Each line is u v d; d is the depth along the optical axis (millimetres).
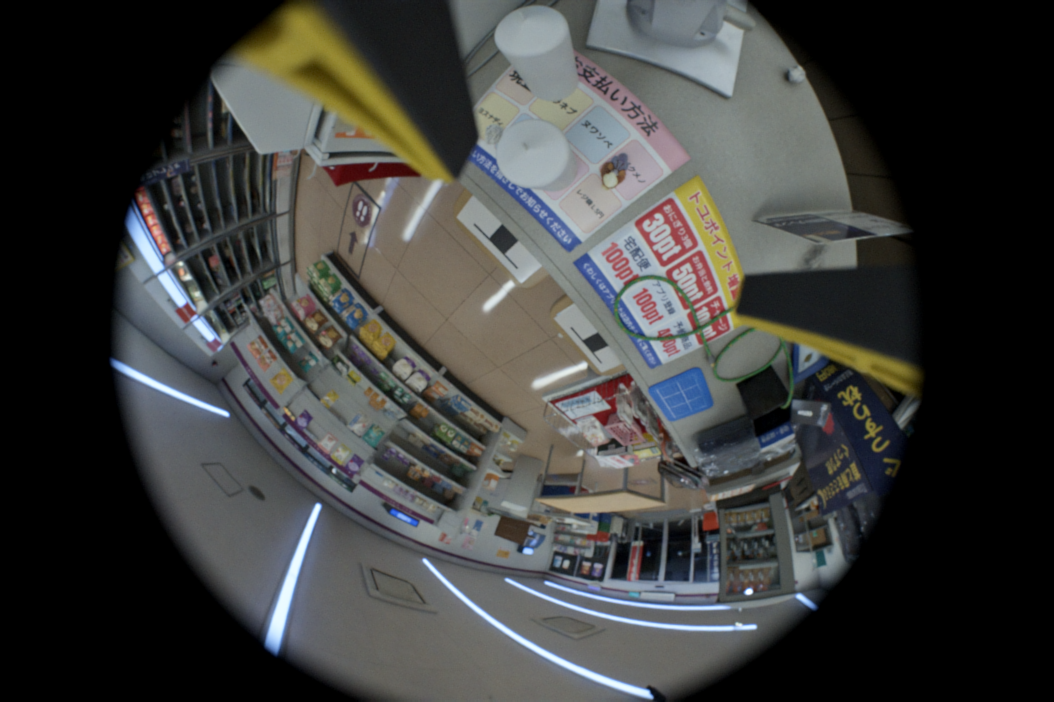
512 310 1397
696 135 146
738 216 182
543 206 282
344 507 2701
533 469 2701
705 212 203
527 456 2857
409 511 1390
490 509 3249
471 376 2007
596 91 157
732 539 482
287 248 1739
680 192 203
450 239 1221
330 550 1139
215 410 1123
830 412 130
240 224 872
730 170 152
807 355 206
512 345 1585
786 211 132
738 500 622
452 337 1754
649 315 326
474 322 1570
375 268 1576
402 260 1434
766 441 240
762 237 177
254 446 1737
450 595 1592
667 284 285
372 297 1821
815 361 198
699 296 274
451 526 1360
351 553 1408
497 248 530
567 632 992
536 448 2584
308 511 1627
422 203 1118
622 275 305
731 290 243
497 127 211
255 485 990
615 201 246
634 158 201
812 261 138
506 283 1291
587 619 1426
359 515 2817
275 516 877
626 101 153
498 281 1300
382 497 1312
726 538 514
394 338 1820
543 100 184
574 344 636
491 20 91
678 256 255
